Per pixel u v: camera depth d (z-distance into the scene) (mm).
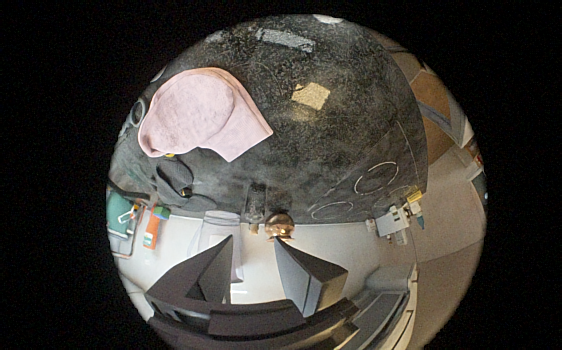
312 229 545
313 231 541
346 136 113
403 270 338
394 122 74
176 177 105
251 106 65
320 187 229
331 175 192
